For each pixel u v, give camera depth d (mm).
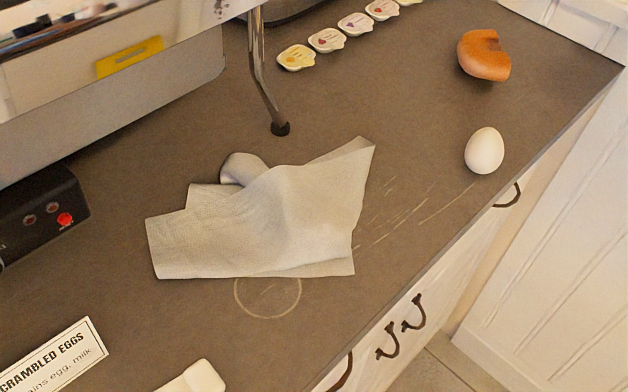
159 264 513
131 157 616
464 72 770
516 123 710
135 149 624
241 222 560
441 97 731
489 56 724
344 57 769
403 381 1409
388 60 773
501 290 1248
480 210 612
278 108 631
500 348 1358
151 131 644
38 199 474
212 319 500
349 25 796
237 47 762
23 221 472
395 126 687
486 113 717
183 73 529
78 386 453
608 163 905
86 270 521
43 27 353
